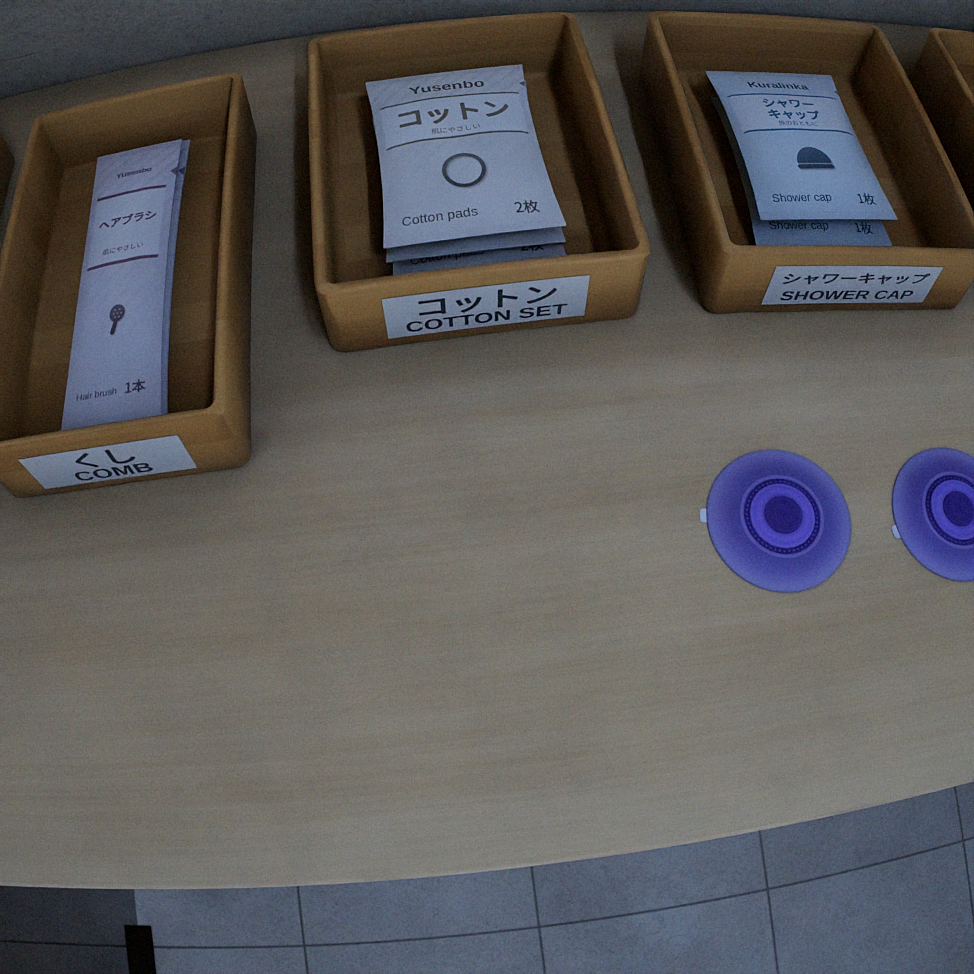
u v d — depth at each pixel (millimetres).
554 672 344
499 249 399
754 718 338
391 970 1106
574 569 359
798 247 363
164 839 318
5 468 340
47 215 409
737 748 334
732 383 390
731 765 331
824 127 413
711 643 348
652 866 1160
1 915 1106
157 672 342
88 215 419
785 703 340
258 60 467
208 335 392
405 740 334
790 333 400
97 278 383
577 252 408
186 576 356
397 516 366
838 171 402
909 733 335
